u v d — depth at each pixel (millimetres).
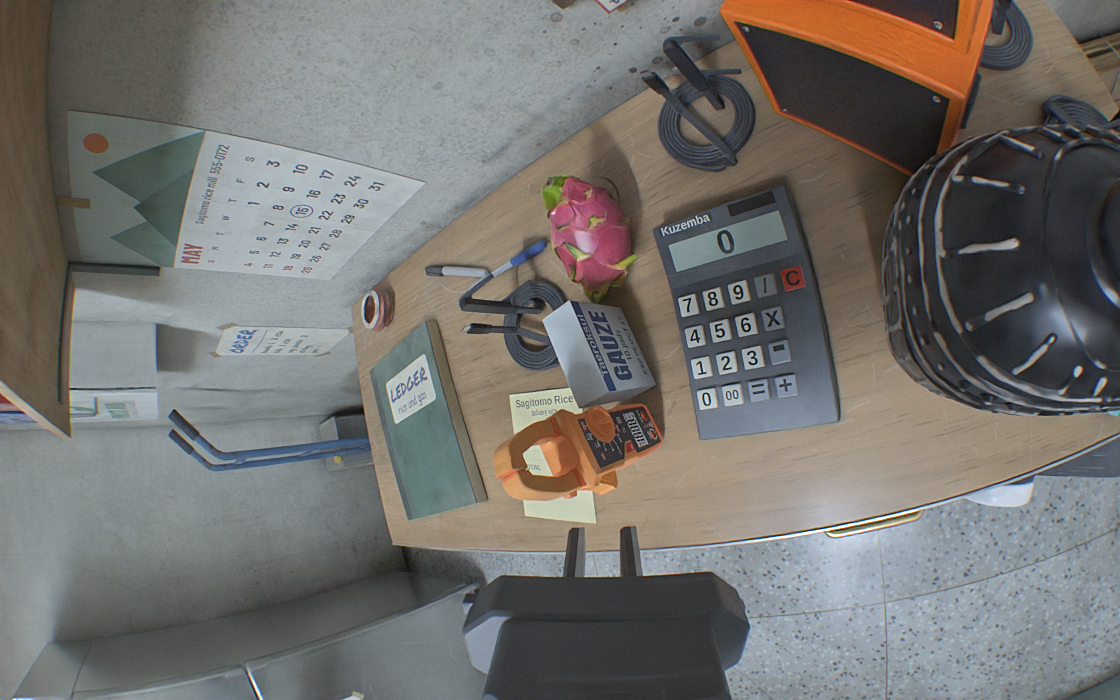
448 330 608
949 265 114
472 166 497
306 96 309
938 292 122
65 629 656
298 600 1536
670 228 370
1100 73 230
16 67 74
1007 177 90
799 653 949
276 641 1058
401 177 475
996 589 636
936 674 687
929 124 185
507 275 538
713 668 119
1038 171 79
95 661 582
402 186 493
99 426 1085
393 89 341
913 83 161
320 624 1239
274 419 1828
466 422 583
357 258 635
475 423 572
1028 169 83
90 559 898
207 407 1277
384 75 321
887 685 770
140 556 1097
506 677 122
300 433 1916
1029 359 90
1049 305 80
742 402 345
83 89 164
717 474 377
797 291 318
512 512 531
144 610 1011
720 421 361
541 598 159
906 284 145
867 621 848
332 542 1852
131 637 857
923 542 789
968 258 105
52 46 109
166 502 1283
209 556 1355
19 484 711
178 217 375
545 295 489
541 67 366
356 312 790
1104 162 59
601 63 375
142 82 201
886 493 285
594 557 1386
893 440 285
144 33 165
